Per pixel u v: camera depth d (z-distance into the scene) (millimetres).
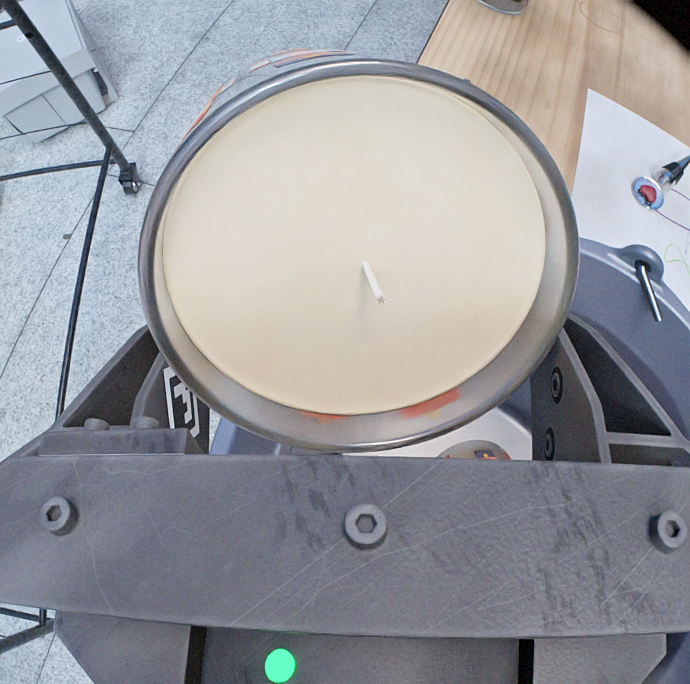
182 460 69
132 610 64
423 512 61
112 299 1399
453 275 100
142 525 67
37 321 1436
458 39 441
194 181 87
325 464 65
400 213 91
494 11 431
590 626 52
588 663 77
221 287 104
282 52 115
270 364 118
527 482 59
